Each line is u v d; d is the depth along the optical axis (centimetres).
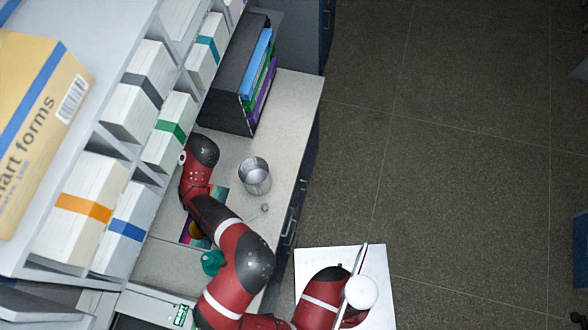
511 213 235.3
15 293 76.8
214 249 142.9
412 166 249.9
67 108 61.8
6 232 54.9
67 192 69.8
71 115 63.0
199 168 108.9
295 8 212.4
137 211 84.5
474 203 238.6
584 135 255.0
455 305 215.2
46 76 56.2
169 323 107.8
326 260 150.4
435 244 229.3
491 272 221.7
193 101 99.8
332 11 248.7
